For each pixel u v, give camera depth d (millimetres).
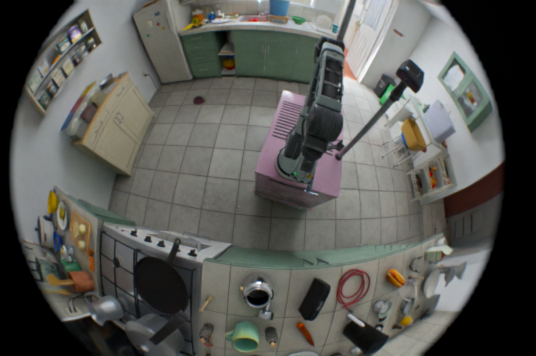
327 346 277
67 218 382
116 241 456
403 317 252
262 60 1736
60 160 565
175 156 1571
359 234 1285
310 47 1442
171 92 1988
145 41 1211
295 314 364
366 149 1669
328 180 847
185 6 1086
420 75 213
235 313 366
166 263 419
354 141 706
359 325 269
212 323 341
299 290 403
